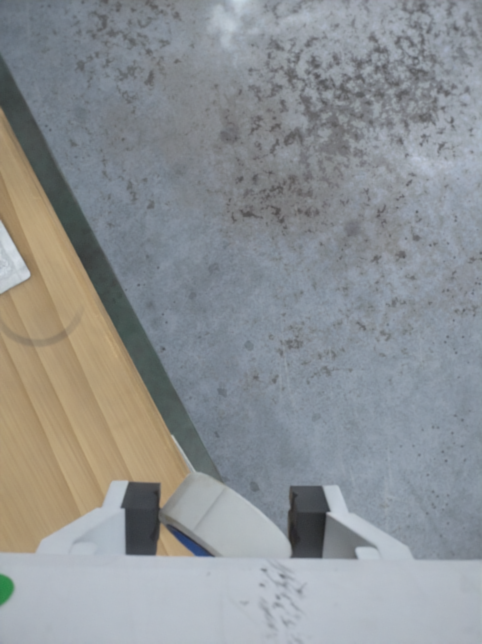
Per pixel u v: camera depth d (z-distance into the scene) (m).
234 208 1.355
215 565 0.116
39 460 0.434
